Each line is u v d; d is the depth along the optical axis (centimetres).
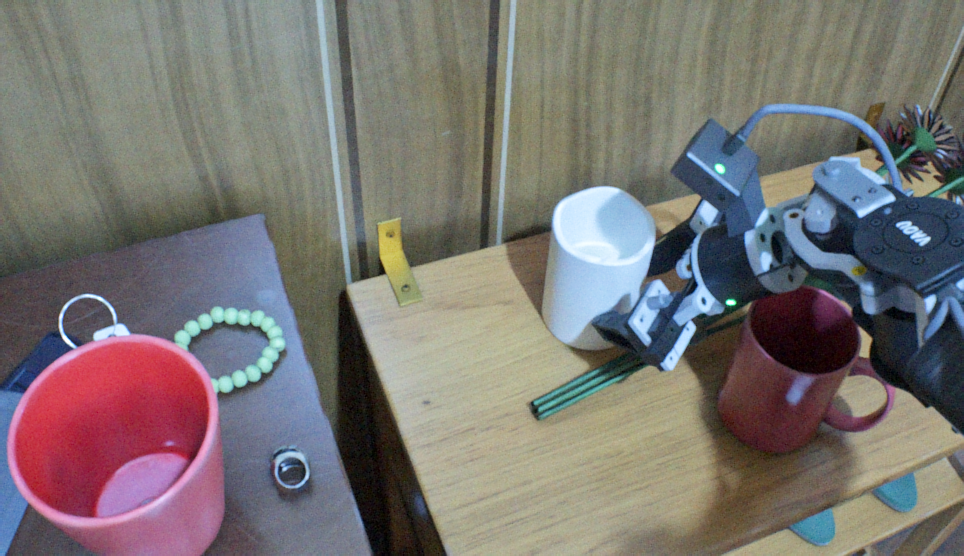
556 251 66.9
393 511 100.9
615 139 78.0
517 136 73.5
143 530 41.8
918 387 43.2
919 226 46.9
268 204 69.0
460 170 73.9
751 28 74.3
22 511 50.0
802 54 78.8
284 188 68.4
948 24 83.3
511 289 75.8
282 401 56.1
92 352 46.6
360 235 75.0
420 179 73.0
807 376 58.9
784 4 73.6
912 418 68.4
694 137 58.1
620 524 62.1
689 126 80.2
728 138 57.7
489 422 67.3
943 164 75.7
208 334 59.2
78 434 48.1
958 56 87.5
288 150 66.0
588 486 64.0
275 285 62.2
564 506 62.9
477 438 66.4
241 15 56.8
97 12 52.8
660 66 73.7
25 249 63.1
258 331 59.6
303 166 67.6
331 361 85.4
